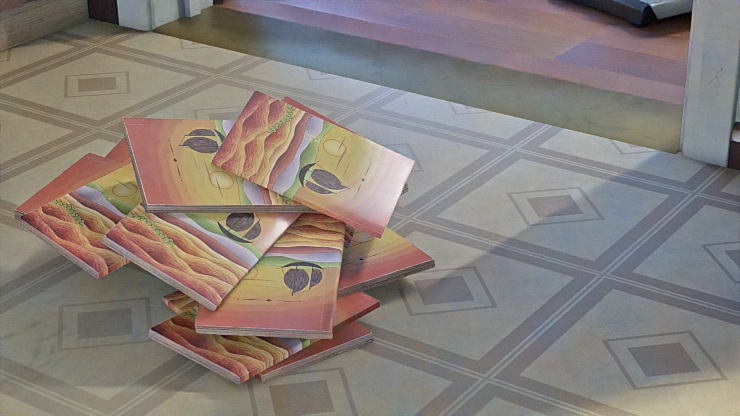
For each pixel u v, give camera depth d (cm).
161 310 146.4
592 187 173.1
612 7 231.4
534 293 149.1
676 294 148.7
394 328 142.8
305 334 134.1
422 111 196.2
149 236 139.1
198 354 134.6
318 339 138.3
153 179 143.5
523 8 238.4
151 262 136.7
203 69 212.2
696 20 173.8
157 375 135.1
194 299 136.3
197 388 133.0
